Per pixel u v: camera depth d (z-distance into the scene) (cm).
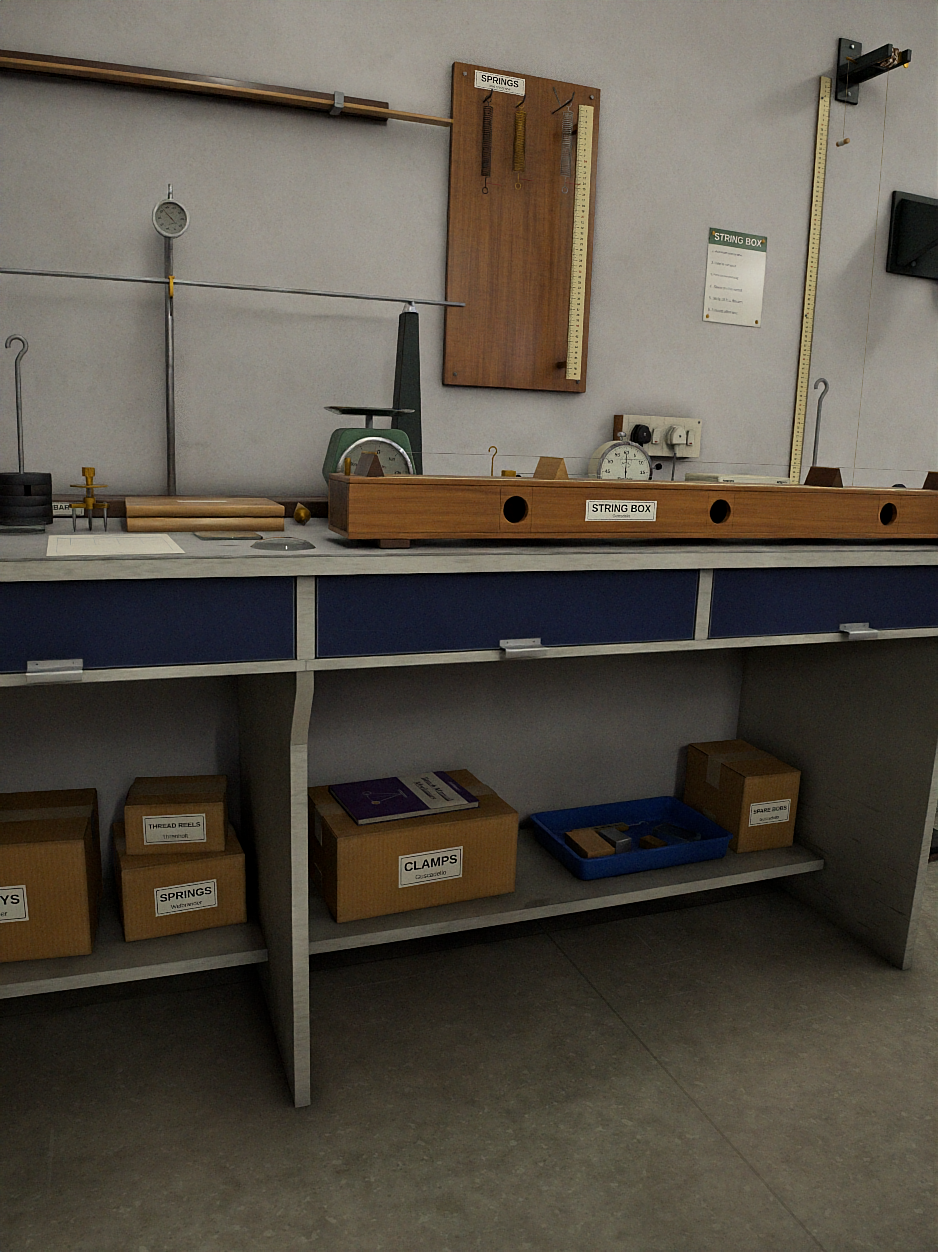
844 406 211.4
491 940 177.1
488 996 158.8
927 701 163.0
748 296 196.7
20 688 160.2
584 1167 120.4
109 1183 113.9
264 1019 149.7
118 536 119.4
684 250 189.4
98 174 149.0
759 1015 155.2
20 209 146.0
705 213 189.5
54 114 144.9
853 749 180.6
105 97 147.1
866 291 207.6
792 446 207.6
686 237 189.0
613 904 171.9
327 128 160.3
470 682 191.0
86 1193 112.0
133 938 148.9
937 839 222.3
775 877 185.2
